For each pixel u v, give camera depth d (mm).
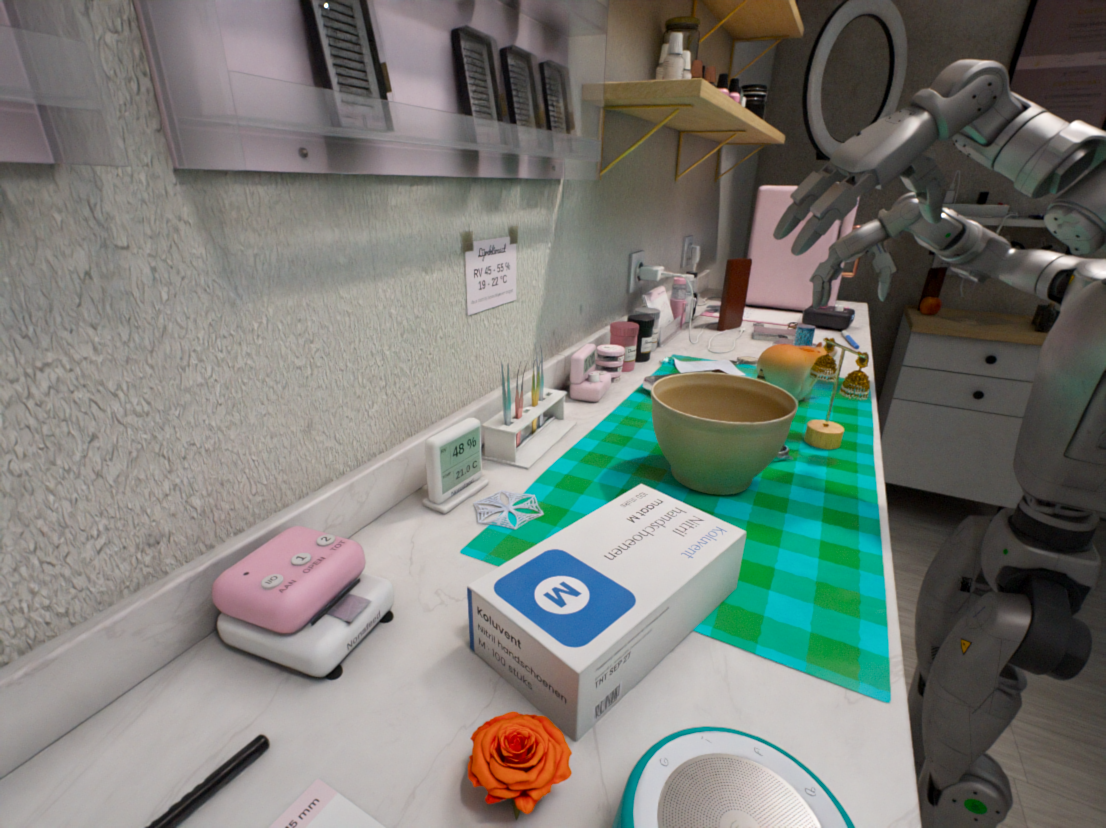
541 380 777
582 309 1018
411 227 575
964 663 817
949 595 1016
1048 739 1404
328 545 441
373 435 584
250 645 409
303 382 491
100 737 362
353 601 429
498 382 796
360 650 430
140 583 400
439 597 485
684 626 439
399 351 595
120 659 382
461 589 495
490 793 302
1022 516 842
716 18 1413
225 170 397
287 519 485
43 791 331
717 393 727
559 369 938
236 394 437
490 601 394
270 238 437
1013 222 1997
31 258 313
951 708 850
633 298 1270
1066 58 1940
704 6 1317
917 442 2182
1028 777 1312
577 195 908
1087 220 536
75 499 354
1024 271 903
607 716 383
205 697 390
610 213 1048
